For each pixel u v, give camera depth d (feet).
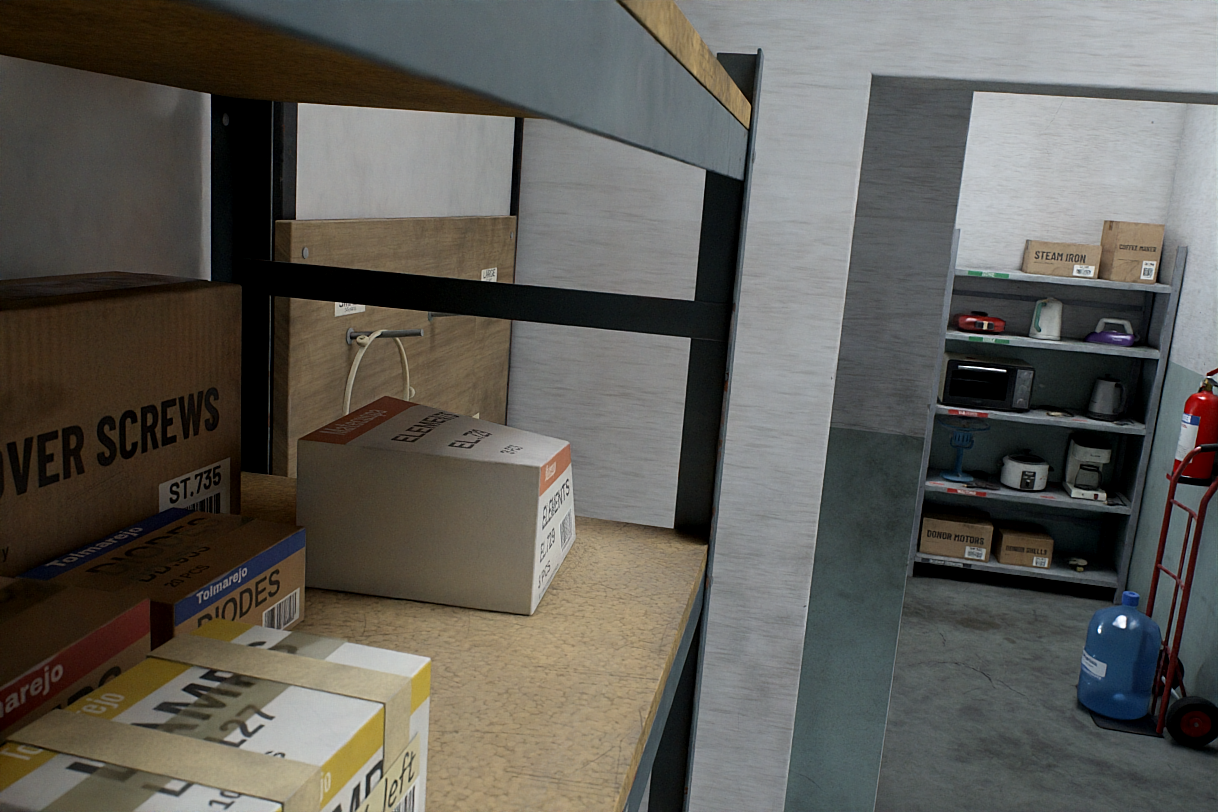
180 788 1.066
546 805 1.545
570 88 0.824
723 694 6.223
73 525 1.905
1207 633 14.440
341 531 2.241
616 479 6.109
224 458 2.351
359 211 3.991
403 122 4.303
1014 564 18.527
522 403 6.134
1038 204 18.528
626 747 1.724
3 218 2.265
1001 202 18.638
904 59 5.406
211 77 2.227
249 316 3.016
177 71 2.141
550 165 5.852
